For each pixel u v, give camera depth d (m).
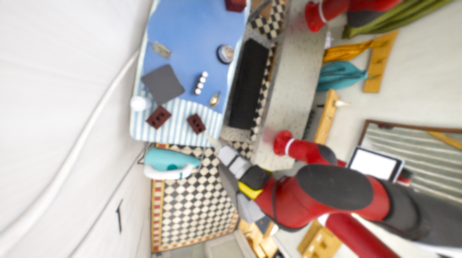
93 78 0.194
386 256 0.214
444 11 0.569
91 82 0.191
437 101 0.532
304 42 0.660
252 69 1.203
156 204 1.350
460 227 0.108
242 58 1.207
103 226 0.282
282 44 0.600
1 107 0.097
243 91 1.224
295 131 0.839
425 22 0.598
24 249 0.130
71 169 0.162
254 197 0.258
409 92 0.606
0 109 0.096
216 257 1.722
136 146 0.567
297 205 0.178
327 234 0.860
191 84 0.431
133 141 0.511
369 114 0.799
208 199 1.706
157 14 0.318
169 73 0.350
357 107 0.883
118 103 0.319
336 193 0.140
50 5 0.114
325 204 0.145
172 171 0.383
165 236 1.530
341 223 0.309
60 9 0.121
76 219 0.187
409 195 0.124
